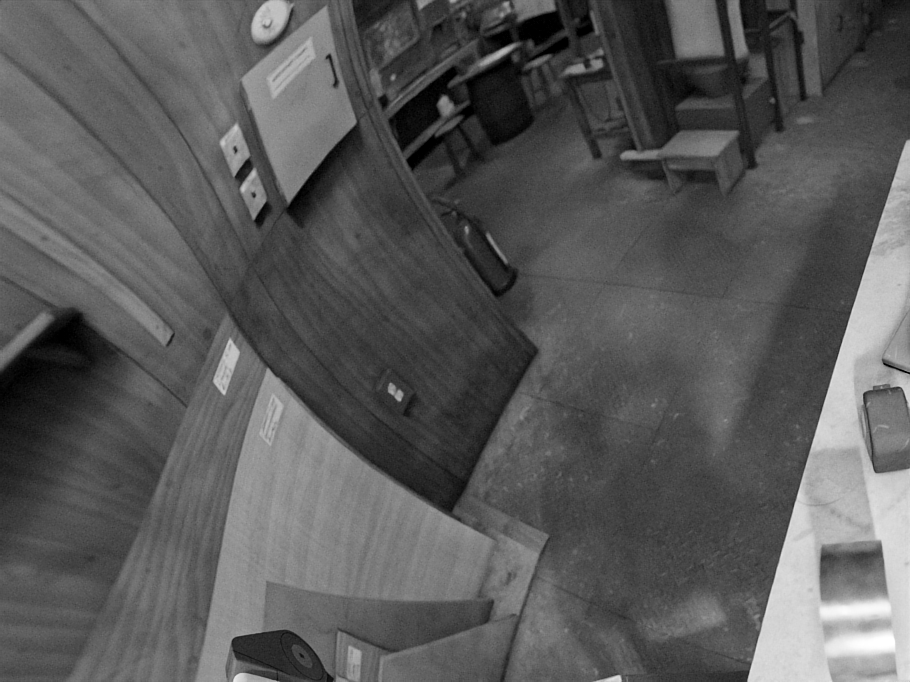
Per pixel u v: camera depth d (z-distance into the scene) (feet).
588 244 6.625
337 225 2.076
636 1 5.236
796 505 1.471
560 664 3.200
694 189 7.364
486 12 11.127
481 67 7.704
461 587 3.168
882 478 1.529
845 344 1.854
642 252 6.438
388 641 1.863
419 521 2.758
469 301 4.075
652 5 5.792
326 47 0.964
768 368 5.205
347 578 1.719
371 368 2.775
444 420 3.838
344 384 2.410
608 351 5.355
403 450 3.223
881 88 9.680
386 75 7.674
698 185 7.432
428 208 3.236
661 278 6.093
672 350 5.359
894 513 1.458
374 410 2.825
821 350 5.350
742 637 3.544
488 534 3.818
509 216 7.342
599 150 8.276
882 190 7.190
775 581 1.324
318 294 1.974
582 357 5.301
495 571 3.591
